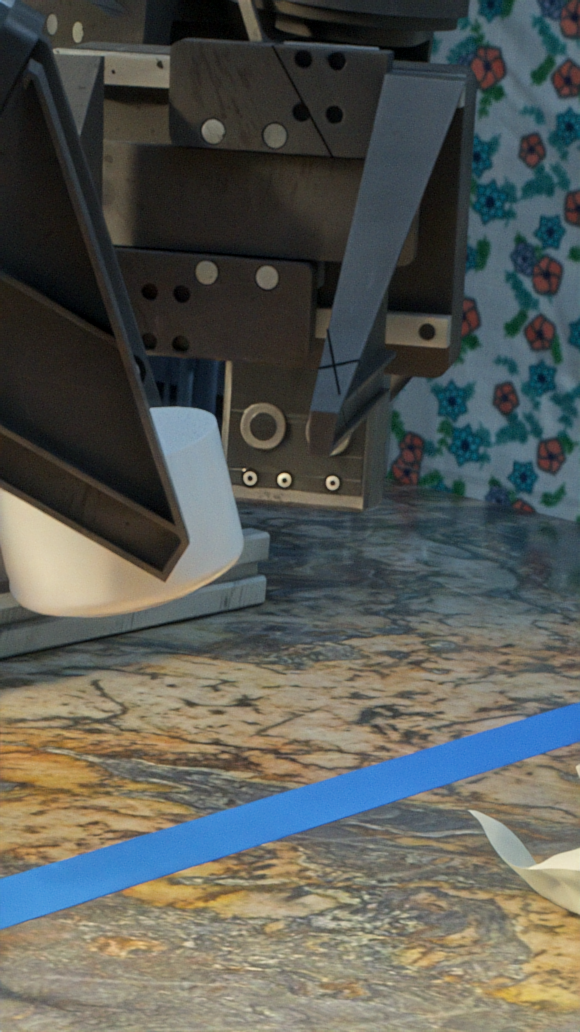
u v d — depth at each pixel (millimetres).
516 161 1401
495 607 1239
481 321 1435
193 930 828
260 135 688
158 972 794
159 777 965
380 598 1237
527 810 965
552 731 1059
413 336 709
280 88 683
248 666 1111
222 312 706
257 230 700
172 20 794
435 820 946
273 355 707
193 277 704
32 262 566
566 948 840
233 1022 764
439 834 932
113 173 702
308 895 865
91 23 810
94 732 1009
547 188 1394
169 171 699
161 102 705
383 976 806
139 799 941
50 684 1063
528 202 1402
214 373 4680
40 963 793
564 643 1188
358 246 654
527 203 1403
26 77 538
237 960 808
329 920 846
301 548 1317
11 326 570
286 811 941
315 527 1363
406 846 917
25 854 879
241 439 795
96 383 575
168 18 793
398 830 932
